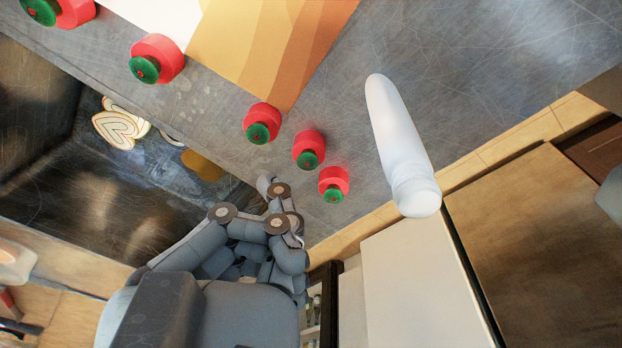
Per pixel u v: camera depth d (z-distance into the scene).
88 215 0.488
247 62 0.217
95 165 0.545
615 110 0.460
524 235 1.039
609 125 1.095
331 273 1.948
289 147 0.278
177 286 0.072
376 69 0.218
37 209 0.442
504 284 1.002
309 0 0.185
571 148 1.109
